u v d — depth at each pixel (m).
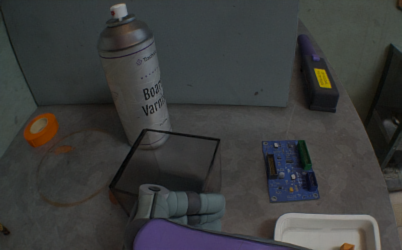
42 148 0.342
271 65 0.327
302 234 0.223
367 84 0.933
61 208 0.260
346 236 0.212
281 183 0.272
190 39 0.315
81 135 0.358
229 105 0.386
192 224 0.128
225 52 0.323
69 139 0.353
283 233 0.225
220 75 0.350
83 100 0.415
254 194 0.267
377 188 0.250
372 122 1.076
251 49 0.314
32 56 0.350
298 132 0.333
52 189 0.282
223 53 0.324
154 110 0.290
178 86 0.373
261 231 0.233
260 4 0.267
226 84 0.360
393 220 0.213
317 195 0.255
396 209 1.020
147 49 0.241
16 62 0.363
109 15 0.296
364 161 0.284
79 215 0.254
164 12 0.289
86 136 0.356
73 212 0.257
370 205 0.235
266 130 0.340
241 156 0.309
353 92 0.979
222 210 0.136
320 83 0.355
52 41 0.328
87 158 0.321
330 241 0.211
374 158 0.285
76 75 0.376
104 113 0.395
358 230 0.212
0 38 0.302
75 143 0.346
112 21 0.233
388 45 0.774
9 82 0.352
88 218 0.251
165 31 0.309
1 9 0.274
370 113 1.001
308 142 0.318
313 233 0.221
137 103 0.271
